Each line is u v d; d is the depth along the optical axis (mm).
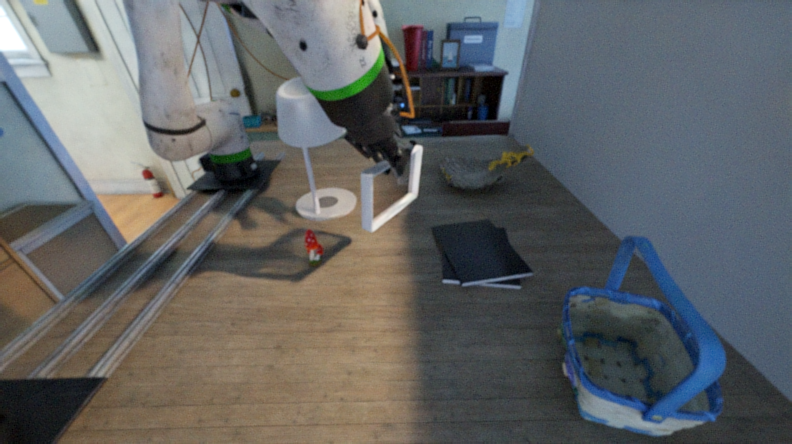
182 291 674
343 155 1346
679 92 632
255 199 1021
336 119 394
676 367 425
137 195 2969
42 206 1530
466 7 2211
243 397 481
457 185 1009
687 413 347
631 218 766
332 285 682
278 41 309
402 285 678
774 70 476
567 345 432
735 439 424
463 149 1384
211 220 916
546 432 434
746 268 518
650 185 707
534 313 608
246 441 431
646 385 466
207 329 589
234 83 2279
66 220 1452
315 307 630
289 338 569
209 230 872
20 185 1584
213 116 942
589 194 929
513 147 1395
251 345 558
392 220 900
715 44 561
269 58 2377
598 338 534
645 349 489
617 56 804
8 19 2208
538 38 1235
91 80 2450
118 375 515
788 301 464
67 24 2165
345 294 659
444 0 2186
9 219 1432
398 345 553
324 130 763
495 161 1056
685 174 622
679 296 337
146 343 566
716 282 567
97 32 2150
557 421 445
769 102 483
